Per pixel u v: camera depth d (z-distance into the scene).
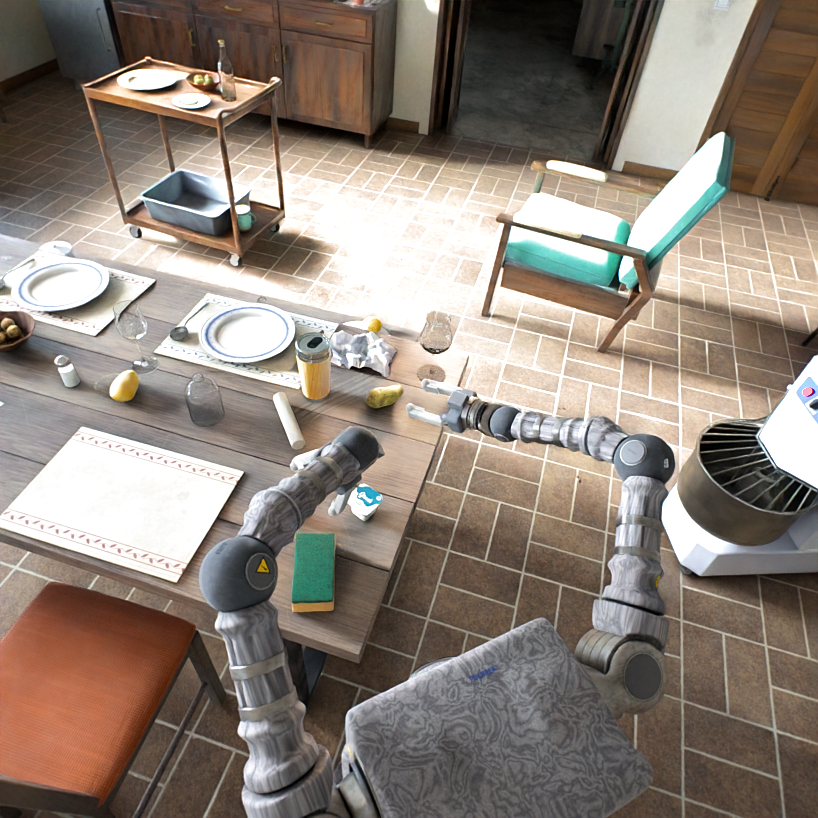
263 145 4.306
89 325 1.701
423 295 3.194
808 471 1.780
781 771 1.732
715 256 3.661
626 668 0.840
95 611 1.437
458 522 2.237
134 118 4.478
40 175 3.804
